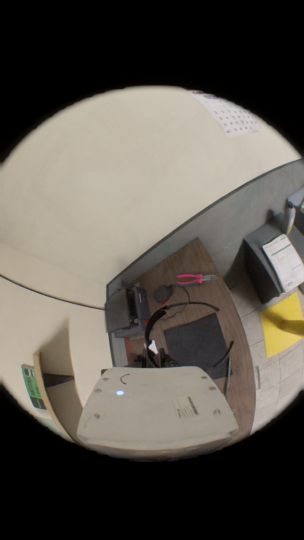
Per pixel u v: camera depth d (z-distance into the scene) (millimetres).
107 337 544
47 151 89
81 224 367
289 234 359
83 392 258
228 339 301
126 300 488
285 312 581
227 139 148
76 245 436
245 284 992
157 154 226
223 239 593
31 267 362
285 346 439
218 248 654
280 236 395
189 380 66
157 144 196
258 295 837
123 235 463
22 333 207
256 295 877
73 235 392
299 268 280
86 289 599
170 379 70
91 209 333
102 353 467
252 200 374
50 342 301
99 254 515
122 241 487
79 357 367
